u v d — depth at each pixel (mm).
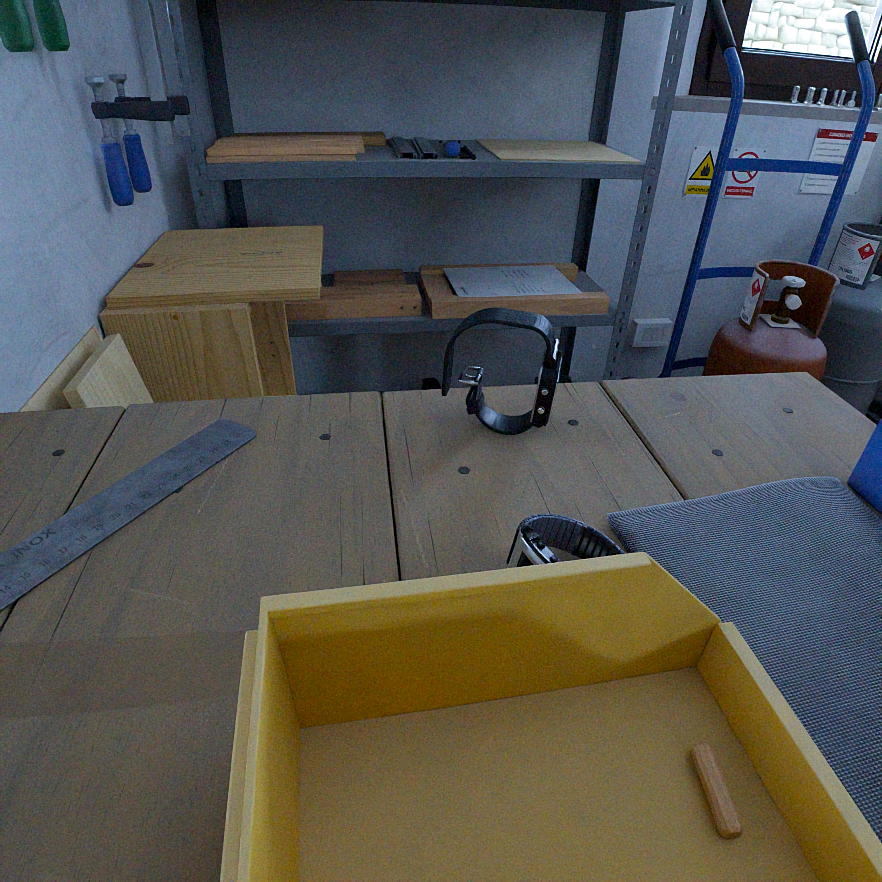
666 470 348
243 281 836
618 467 347
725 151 1233
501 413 394
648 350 1803
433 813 184
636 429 384
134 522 297
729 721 210
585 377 1830
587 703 217
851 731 204
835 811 160
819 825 166
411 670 197
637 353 1805
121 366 730
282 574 271
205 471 334
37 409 609
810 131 1470
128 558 276
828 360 1534
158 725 208
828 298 1284
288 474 334
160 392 854
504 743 204
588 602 192
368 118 1324
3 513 299
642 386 431
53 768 192
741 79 1162
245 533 293
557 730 208
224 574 270
